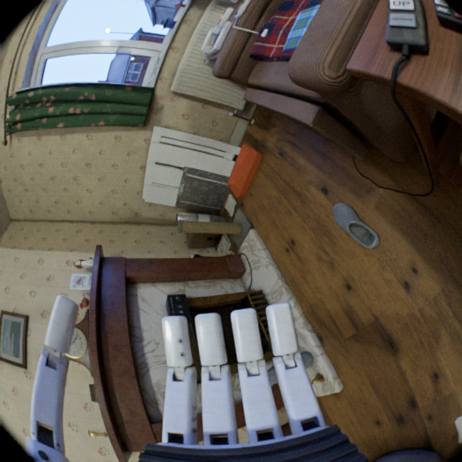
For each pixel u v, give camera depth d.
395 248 0.582
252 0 0.366
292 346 0.088
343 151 0.783
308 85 0.257
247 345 0.088
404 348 0.473
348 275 0.768
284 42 0.419
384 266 0.620
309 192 0.983
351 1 0.096
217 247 2.004
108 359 0.599
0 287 0.447
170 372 0.081
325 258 0.887
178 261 1.237
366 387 0.563
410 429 0.253
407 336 0.478
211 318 0.093
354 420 0.536
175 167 1.611
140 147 1.339
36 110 0.543
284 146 1.148
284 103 0.495
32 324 0.512
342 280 0.793
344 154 0.780
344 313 0.762
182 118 1.313
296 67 0.242
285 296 1.049
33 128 0.612
